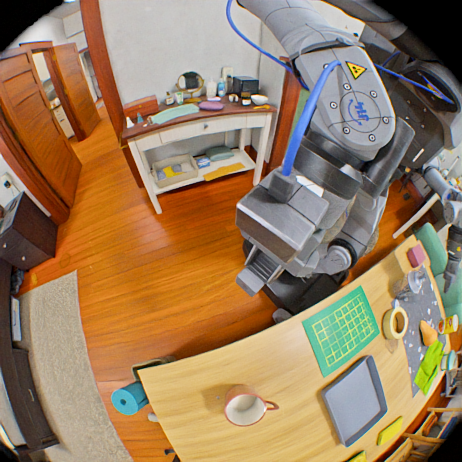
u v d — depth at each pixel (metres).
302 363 0.383
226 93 1.064
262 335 0.420
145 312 1.154
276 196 0.097
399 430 0.180
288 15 0.052
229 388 0.364
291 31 0.068
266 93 1.037
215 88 0.952
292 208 0.097
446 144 0.108
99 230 1.442
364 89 0.066
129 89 0.815
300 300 0.983
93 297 1.187
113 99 0.816
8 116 0.420
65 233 1.446
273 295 1.062
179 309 1.166
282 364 0.386
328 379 0.355
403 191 1.742
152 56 0.653
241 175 1.678
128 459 0.616
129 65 0.651
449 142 0.094
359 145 0.098
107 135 2.254
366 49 0.112
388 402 0.275
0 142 0.469
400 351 0.350
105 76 0.635
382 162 0.117
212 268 1.286
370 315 0.417
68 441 0.570
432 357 0.287
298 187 0.103
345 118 0.091
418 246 0.471
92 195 1.642
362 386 0.324
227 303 1.182
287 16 0.054
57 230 1.456
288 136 1.241
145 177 1.124
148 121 0.816
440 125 0.090
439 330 0.328
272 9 0.052
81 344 1.020
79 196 1.655
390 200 1.625
